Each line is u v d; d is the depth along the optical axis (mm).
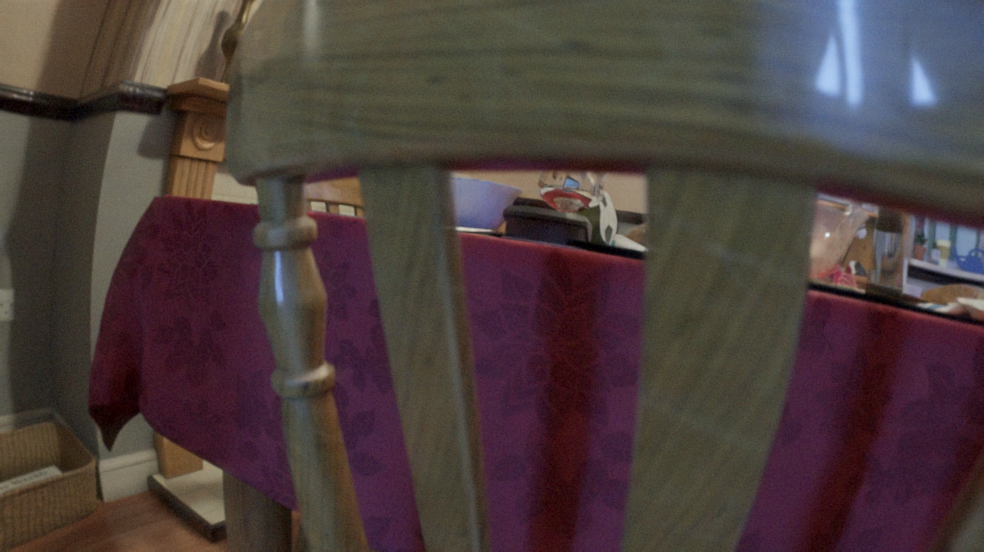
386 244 139
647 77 76
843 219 2273
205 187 1140
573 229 386
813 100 61
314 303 187
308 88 138
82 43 986
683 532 103
